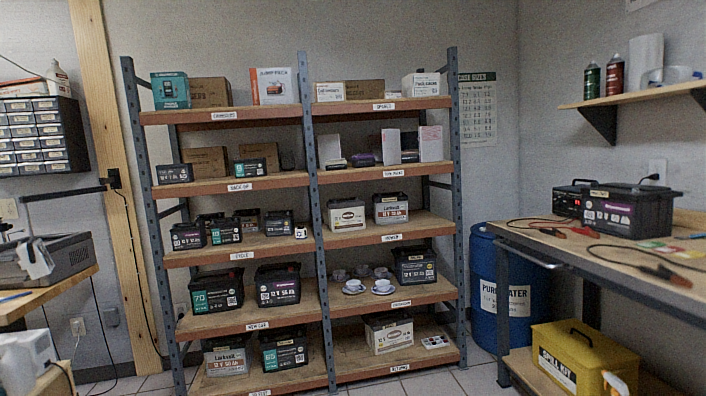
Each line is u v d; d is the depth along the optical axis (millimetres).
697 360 1406
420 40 2182
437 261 2405
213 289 1815
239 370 1892
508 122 2360
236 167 1669
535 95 2186
